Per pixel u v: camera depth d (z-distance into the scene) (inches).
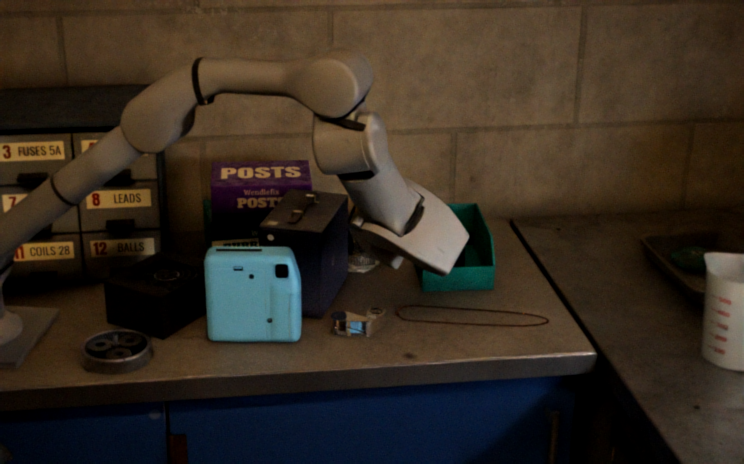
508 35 73.27
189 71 51.79
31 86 70.37
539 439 63.74
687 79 76.14
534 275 69.48
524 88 74.82
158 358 59.81
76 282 67.79
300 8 70.78
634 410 56.86
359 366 59.28
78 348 60.72
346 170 51.54
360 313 64.69
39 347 60.78
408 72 73.32
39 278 66.19
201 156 73.60
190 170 73.86
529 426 63.31
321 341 61.64
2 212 69.12
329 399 60.88
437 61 73.30
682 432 53.78
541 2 72.73
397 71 73.19
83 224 67.51
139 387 57.87
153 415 59.80
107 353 58.84
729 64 76.14
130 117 52.67
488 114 75.17
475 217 72.02
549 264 70.96
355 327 62.76
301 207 64.24
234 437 60.99
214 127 72.97
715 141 78.19
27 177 63.94
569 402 63.05
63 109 66.16
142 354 58.70
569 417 63.44
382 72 73.08
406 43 72.56
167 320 61.48
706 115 77.35
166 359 59.72
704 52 75.56
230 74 51.36
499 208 77.92
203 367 58.99
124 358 58.22
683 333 62.81
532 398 62.62
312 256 62.54
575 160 77.31
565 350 60.94
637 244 73.90
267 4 70.41
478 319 64.13
